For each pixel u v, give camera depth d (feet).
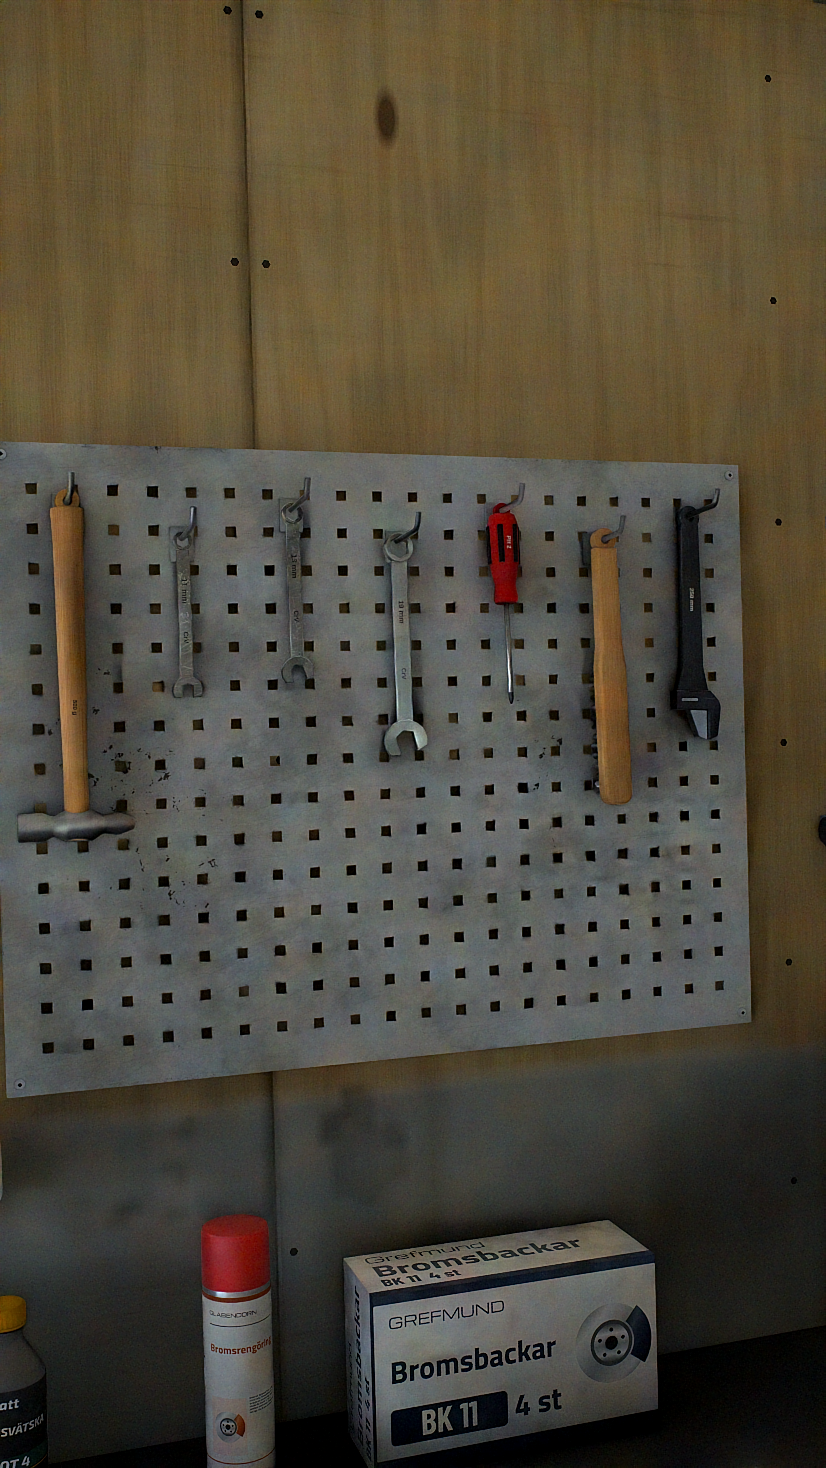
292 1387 4.797
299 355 4.789
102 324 4.592
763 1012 5.339
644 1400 4.640
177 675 4.614
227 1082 4.726
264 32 4.749
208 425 4.697
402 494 4.843
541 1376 4.529
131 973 4.574
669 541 5.150
